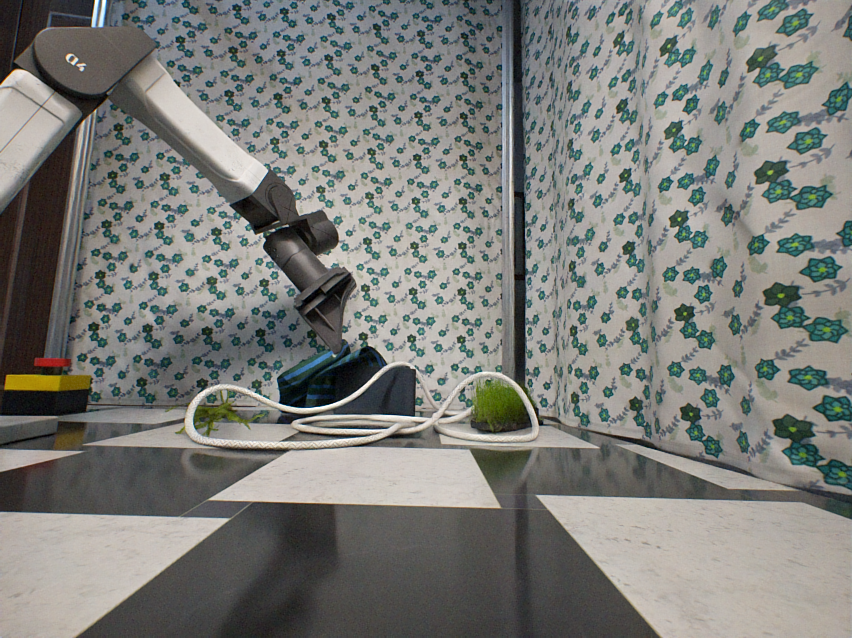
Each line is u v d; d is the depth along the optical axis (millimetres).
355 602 129
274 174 598
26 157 390
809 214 293
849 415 268
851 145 274
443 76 881
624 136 526
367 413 625
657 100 442
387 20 890
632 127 513
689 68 410
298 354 761
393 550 167
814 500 251
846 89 279
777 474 292
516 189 1806
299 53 838
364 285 804
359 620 120
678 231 409
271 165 807
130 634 111
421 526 193
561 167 666
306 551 164
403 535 182
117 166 770
